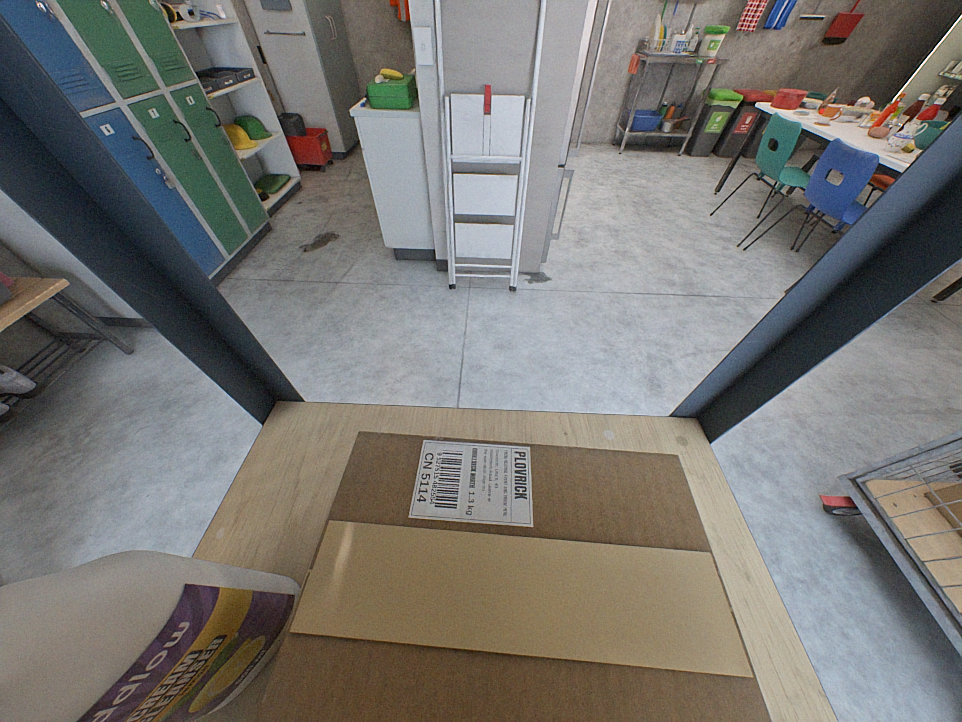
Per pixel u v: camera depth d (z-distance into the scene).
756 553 0.274
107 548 1.112
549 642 0.145
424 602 0.154
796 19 3.296
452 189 1.826
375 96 1.724
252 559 0.265
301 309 1.952
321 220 2.700
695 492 0.307
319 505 0.293
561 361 1.712
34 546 1.112
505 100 1.438
